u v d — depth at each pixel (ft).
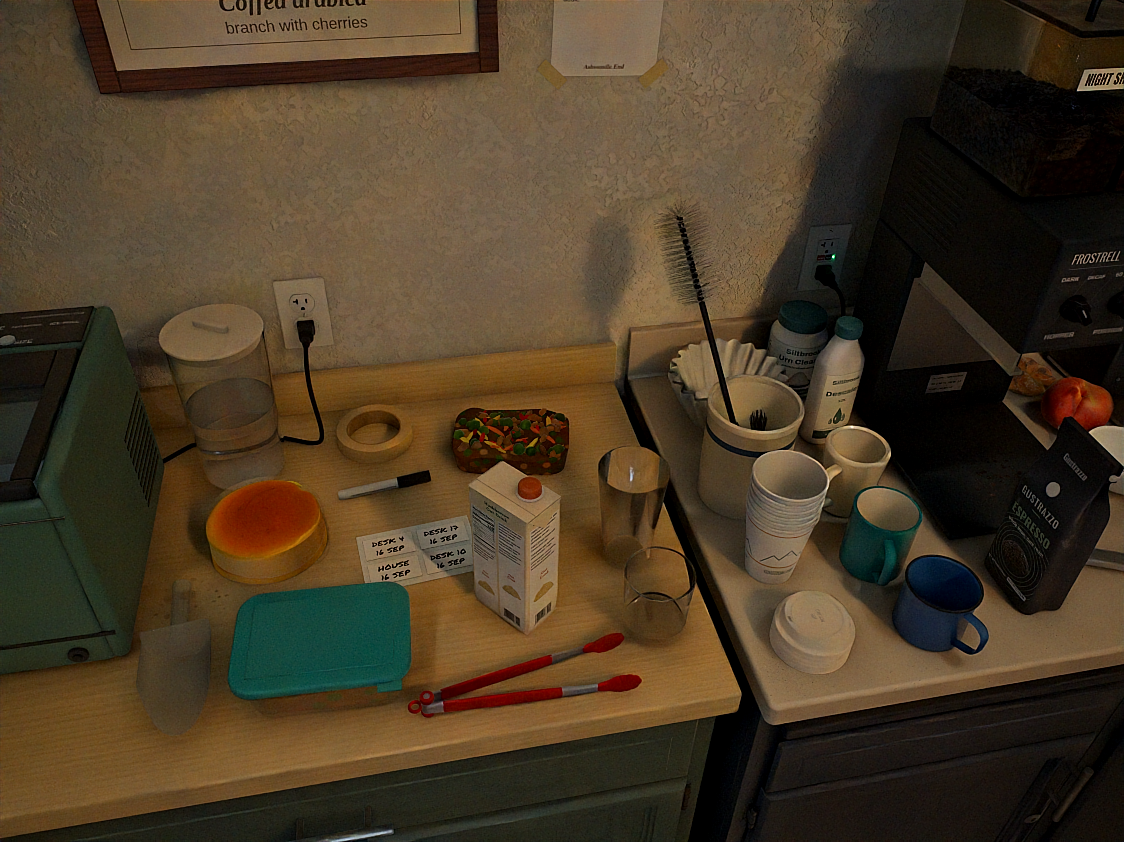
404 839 3.748
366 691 3.303
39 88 3.538
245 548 3.741
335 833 3.443
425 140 3.968
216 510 3.905
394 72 3.683
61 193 3.800
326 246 4.182
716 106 4.139
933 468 4.354
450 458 4.428
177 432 4.531
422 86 3.823
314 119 3.819
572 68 3.898
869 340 4.516
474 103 3.911
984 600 3.803
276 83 3.619
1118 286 3.332
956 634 3.531
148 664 3.483
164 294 4.169
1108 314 3.410
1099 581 3.899
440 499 4.209
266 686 3.156
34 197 3.788
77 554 3.091
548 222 4.331
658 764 3.774
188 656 3.515
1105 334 3.473
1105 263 3.251
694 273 3.930
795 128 4.285
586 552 3.977
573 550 3.984
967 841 4.732
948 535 4.030
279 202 4.010
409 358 4.651
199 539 3.983
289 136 3.842
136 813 3.143
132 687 3.404
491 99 3.915
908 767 4.059
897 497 3.853
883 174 4.536
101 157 3.743
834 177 4.490
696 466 4.405
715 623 4.052
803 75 4.130
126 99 3.625
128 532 3.588
